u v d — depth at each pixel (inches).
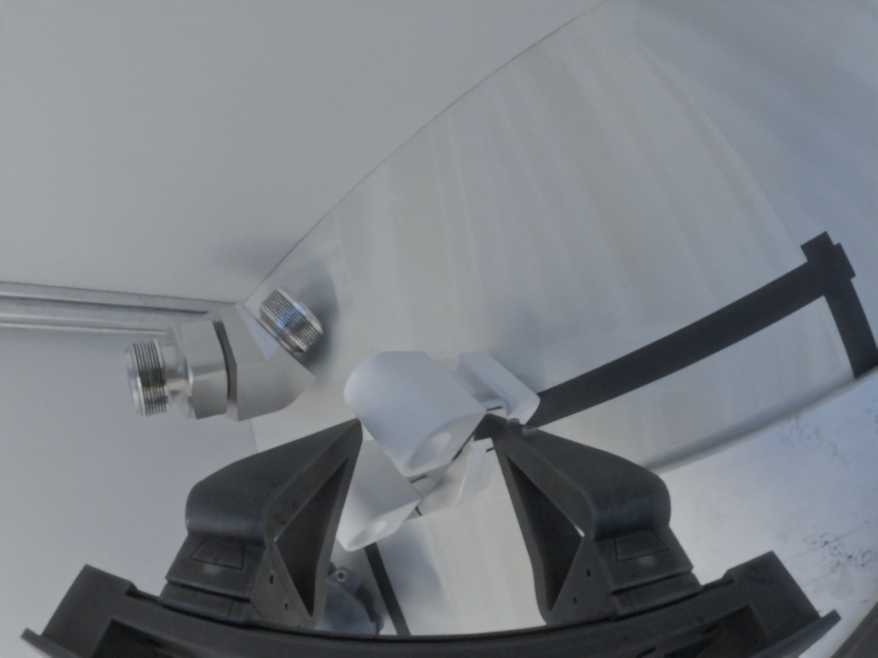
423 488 5.89
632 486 2.72
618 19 6.02
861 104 3.21
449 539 8.04
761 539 4.09
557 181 6.97
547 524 3.96
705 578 4.54
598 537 2.54
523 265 7.36
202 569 2.13
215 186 8.27
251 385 8.42
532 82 7.29
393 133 8.97
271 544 2.53
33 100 3.54
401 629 8.78
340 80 6.89
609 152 6.33
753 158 4.73
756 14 4.18
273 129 7.46
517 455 4.39
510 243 7.54
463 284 8.16
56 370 8.17
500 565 7.23
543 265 7.11
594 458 3.43
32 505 5.98
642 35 5.75
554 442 4.05
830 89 3.57
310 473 3.45
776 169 4.48
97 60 3.83
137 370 6.67
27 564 5.03
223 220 9.56
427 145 8.96
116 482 8.59
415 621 8.51
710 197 5.25
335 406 10.49
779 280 4.55
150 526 8.85
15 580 4.46
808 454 3.84
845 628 2.64
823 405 3.77
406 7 5.65
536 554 3.70
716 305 5.22
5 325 6.72
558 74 6.92
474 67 7.59
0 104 3.04
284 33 5.34
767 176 4.60
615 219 6.29
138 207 7.56
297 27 5.33
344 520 4.88
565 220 6.86
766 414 4.60
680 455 5.42
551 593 3.38
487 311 7.79
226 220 9.61
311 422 11.17
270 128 7.39
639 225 6.03
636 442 5.90
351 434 4.93
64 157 5.06
